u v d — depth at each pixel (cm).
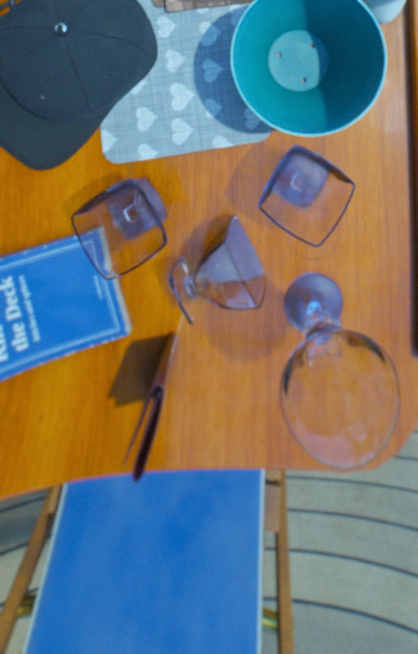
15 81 53.2
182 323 60.6
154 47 63.1
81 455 58.7
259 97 58.8
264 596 122.7
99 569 78.1
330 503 124.3
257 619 78.1
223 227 62.2
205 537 78.3
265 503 82.8
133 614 77.7
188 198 62.6
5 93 61.0
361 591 123.1
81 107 54.5
